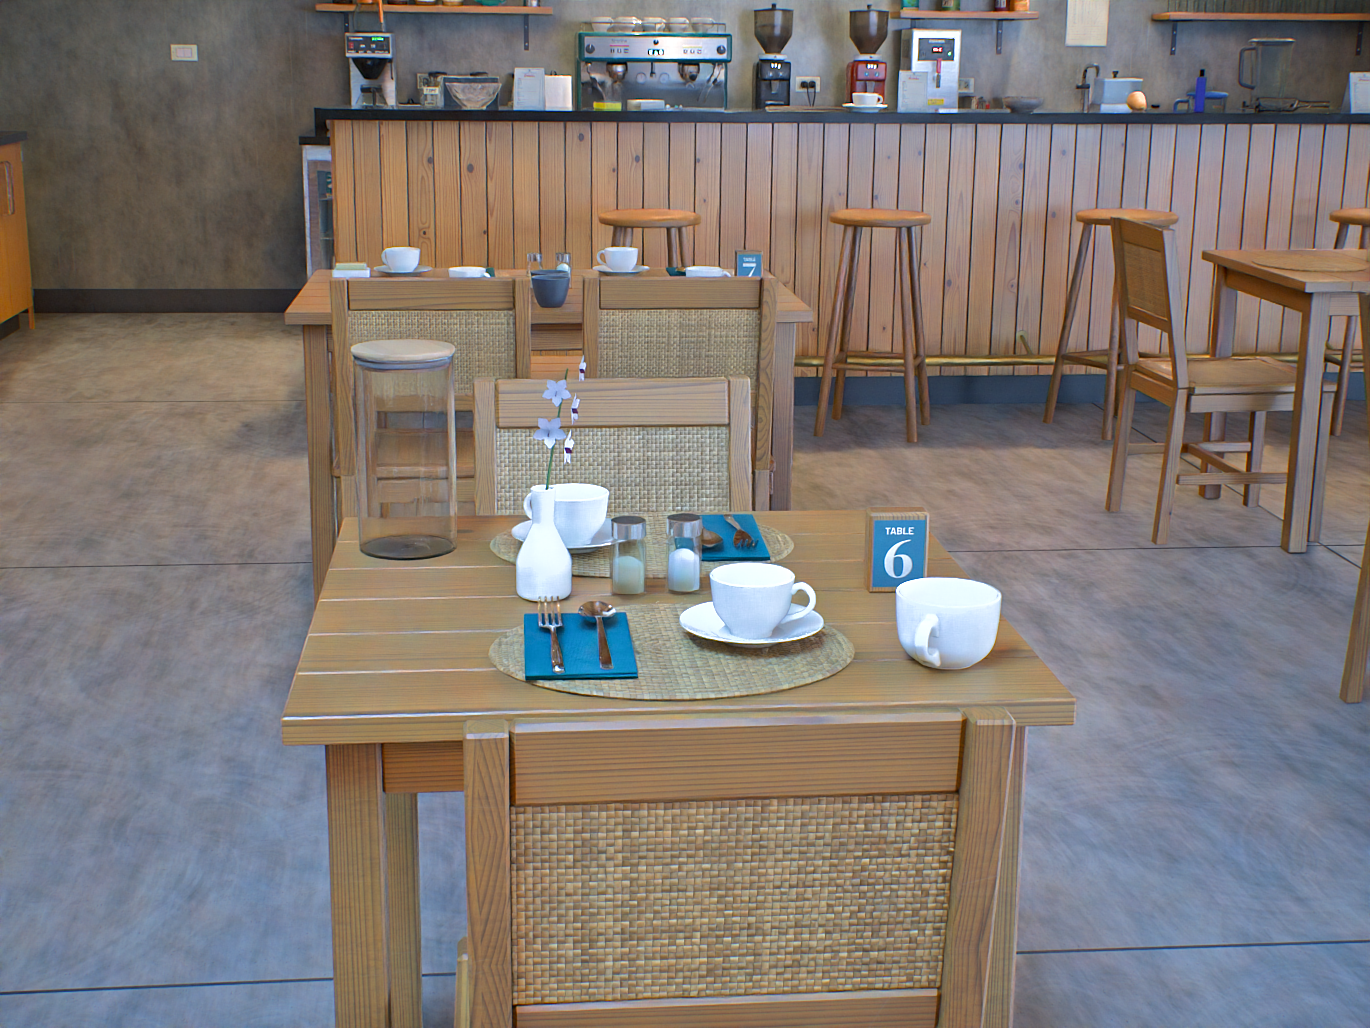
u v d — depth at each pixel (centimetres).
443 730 175.6
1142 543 527.5
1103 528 543.3
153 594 470.9
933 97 916.8
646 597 212.0
